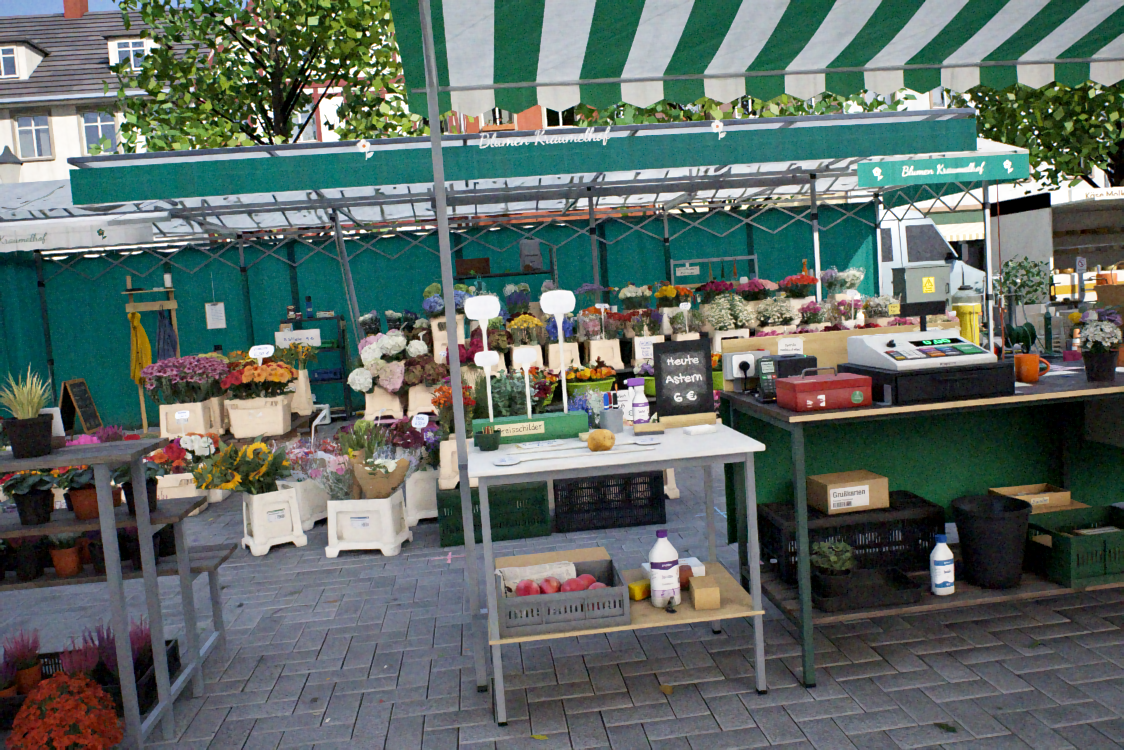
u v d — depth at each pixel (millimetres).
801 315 8353
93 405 10282
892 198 11331
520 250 10482
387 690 2963
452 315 2823
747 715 2609
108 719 2257
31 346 10165
